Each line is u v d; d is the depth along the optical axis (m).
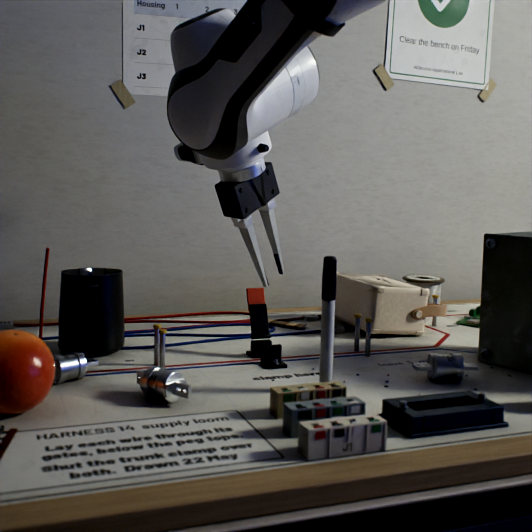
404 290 0.903
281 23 0.571
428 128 1.199
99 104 1.004
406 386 0.697
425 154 1.201
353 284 0.938
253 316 0.799
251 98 0.633
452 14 1.198
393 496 0.494
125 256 1.033
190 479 0.473
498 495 0.515
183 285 1.067
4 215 0.970
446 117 1.210
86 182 1.005
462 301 1.197
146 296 1.048
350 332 0.934
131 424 0.573
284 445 0.536
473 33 1.216
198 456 0.511
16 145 0.969
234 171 0.832
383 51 1.158
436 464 0.509
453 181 1.225
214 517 0.447
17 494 0.444
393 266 1.195
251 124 0.680
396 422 0.580
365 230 1.171
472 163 1.236
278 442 0.542
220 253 1.084
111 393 0.652
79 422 0.574
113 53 1.005
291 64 0.709
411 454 0.526
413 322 0.911
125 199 1.027
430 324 0.999
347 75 1.138
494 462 0.523
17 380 0.561
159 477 0.475
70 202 1.000
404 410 0.573
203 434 0.555
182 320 0.983
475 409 0.580
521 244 0.757
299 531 0.459
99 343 0.771
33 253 0.987
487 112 1.240
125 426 0.568
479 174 1.243
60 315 0.783
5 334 0.585
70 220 1.001
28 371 0.567
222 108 0.648
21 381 0.563
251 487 0.464
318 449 0.511
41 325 0.733
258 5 0.578
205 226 1.073
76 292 0.767
